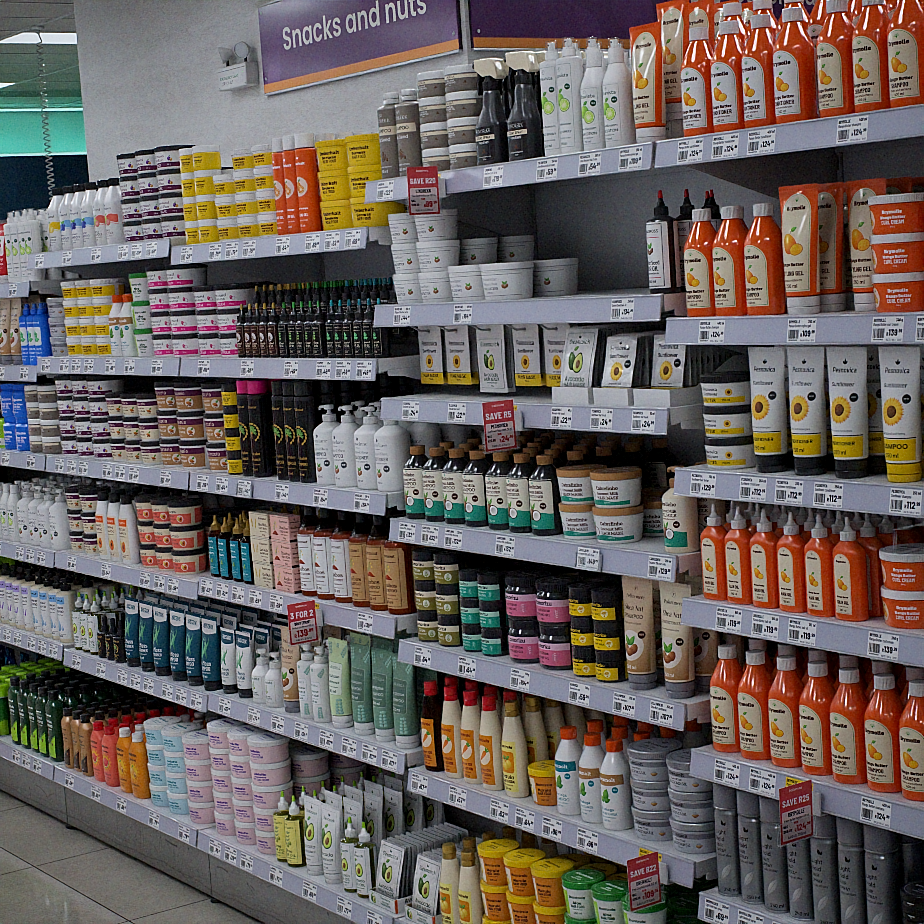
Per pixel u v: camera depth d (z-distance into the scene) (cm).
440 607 384.1
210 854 465.1
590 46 336.1
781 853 310.8
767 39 294.3
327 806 424.4
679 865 327.6
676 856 328.4
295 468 427.7
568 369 343.0
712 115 305.9
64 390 531.0
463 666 375.4
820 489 289.4
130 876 500.1
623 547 333.2
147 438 490.3
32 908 479.7
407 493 388.9
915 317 270.3
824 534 295.2
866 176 330.0
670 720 324.6
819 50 282.3
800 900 307.3
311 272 482.4
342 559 415.8
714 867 327.4
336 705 424.0
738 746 317.9
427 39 822.6
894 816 284.4
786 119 289.6
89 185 504.9
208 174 448.2
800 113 288.7
